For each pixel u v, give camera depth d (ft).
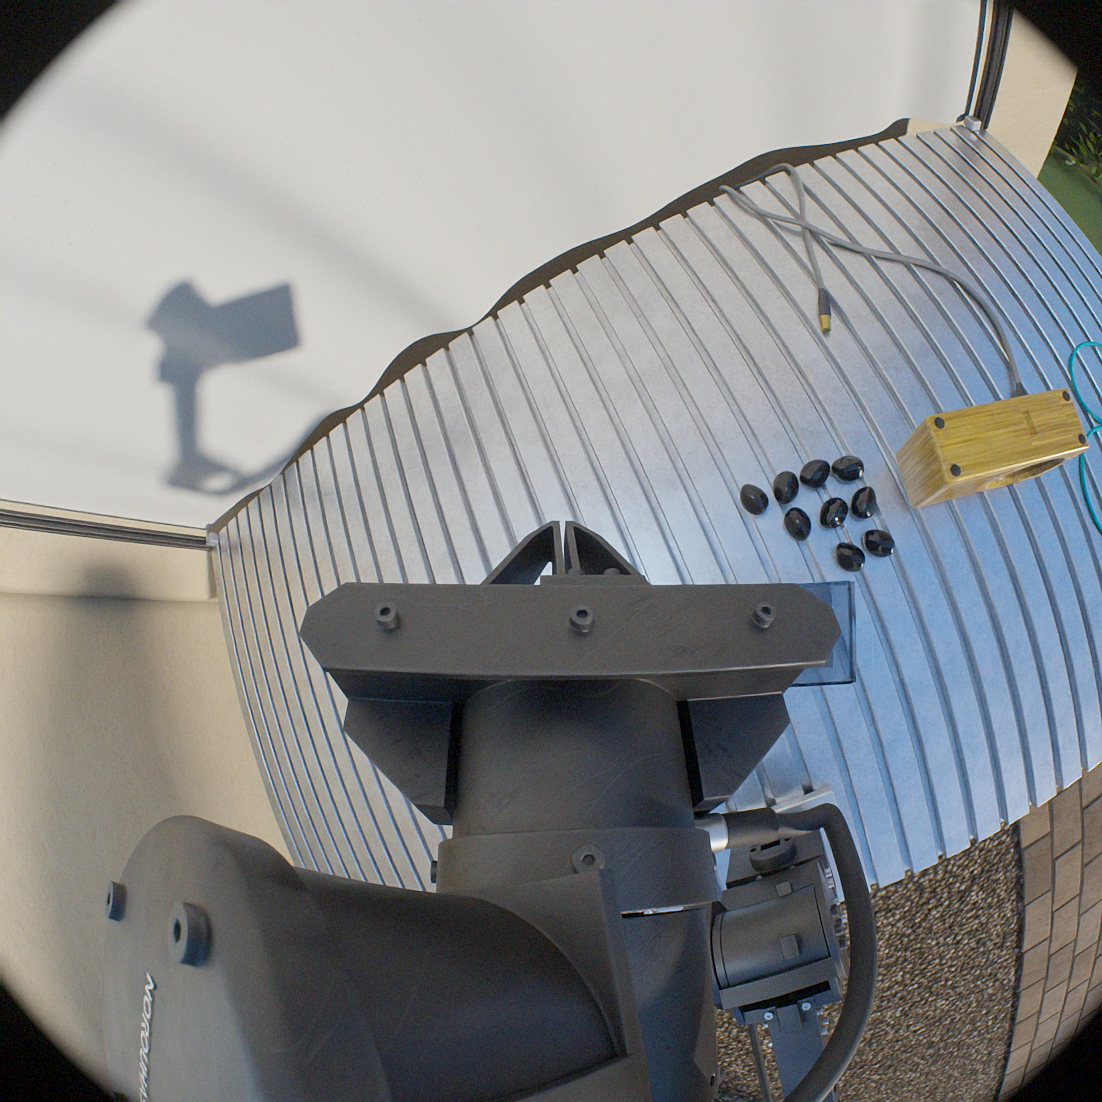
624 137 1.176
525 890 0.199
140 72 0.371
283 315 1.424
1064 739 0.873
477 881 0.242
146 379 1.297
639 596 0.316
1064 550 0.962
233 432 1.801
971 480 0.861
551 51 0.815
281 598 2.102
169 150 0.640
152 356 1.246
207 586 3.456
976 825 0.969
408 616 0.297
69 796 1.819
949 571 1.113
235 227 1.018
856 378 1.255
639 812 0.272
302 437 2.104
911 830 1.061
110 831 1.988
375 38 0.656
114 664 2.630
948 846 0.997
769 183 1.387
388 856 1.766
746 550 1.356
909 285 1.183
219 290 1.171
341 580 1.943
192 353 1.344
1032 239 0.954
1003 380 1.050
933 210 1.130
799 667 0.286
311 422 2.062
